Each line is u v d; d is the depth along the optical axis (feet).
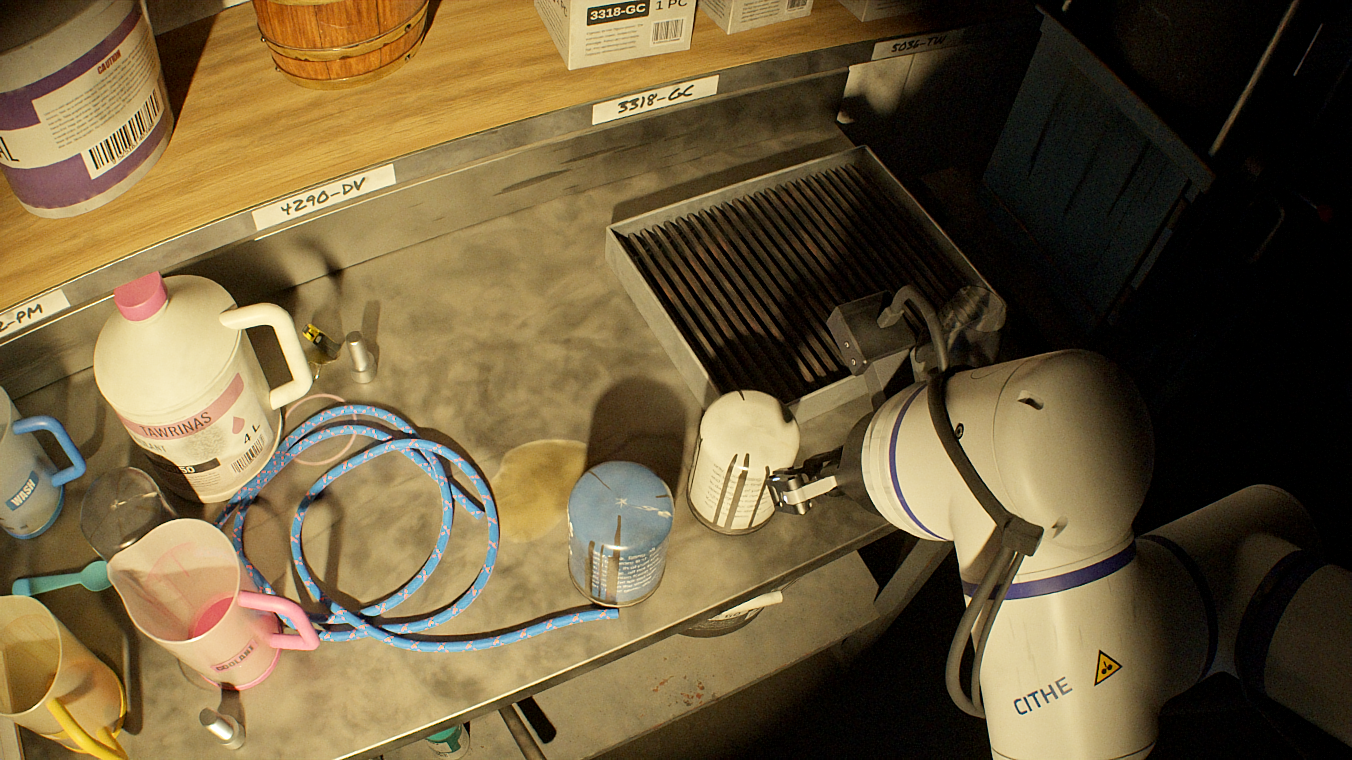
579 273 3.723
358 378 3.323
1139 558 1.566
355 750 2.639
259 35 2.423
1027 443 1.399
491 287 3.646
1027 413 1.407
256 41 2.406
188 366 2.556
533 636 2.913
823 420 3.457
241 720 2.632
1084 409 1.433
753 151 4.210
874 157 4.009
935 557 4.584
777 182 3.930
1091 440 1.433
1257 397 7.616
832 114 4.313
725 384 3.483
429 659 2.832
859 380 3.405
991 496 1.456
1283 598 1.421
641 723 4.871
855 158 4.070
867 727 5.771
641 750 5.574
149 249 1.963
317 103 2.265
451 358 3.450
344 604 2.895
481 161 3.563
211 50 2.378
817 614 5.307
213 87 2.285
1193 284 4.185
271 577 2.910
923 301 1.778
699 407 3.437
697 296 3.695
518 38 2.465
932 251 3.836
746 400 2.929
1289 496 1.677
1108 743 1.440
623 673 5.016
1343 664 1.245
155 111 2.026
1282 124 3.348
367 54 2.211
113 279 1.964
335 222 3.412
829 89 4.155
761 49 2.529
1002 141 4.235
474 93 2.320
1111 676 1.445
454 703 2.764
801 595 5.364
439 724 2.734
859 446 2.010
